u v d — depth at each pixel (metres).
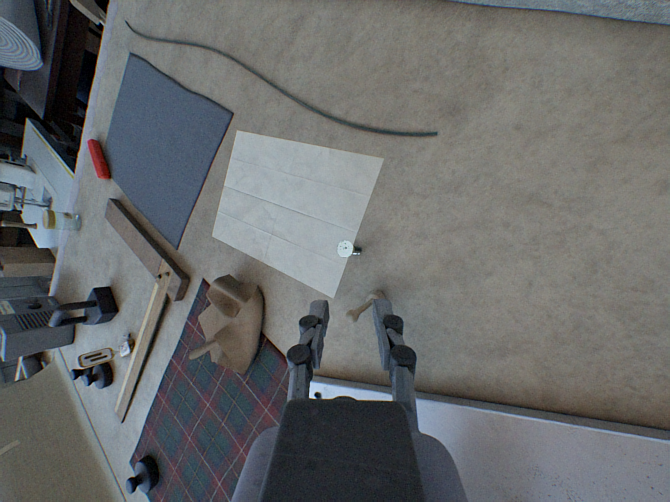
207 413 0.451
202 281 0.450
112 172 0.610
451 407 0.241
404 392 0.091
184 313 0.481
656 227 0.189
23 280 1.460
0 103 1.710
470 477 0.234
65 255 0.775
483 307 0.243
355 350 0.309
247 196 0.394
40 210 1.184
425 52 0.264
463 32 0.247
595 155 0.204
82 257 0.712
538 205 0.222
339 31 0.311
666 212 0.186
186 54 0.462
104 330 0.653
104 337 0.653
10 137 2.218
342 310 0.317
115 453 0.635
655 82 0.188
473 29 0.243
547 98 0.217
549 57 0.216
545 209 0.219
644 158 0.191
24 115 2.233
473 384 0.249
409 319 0.277
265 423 0.383
